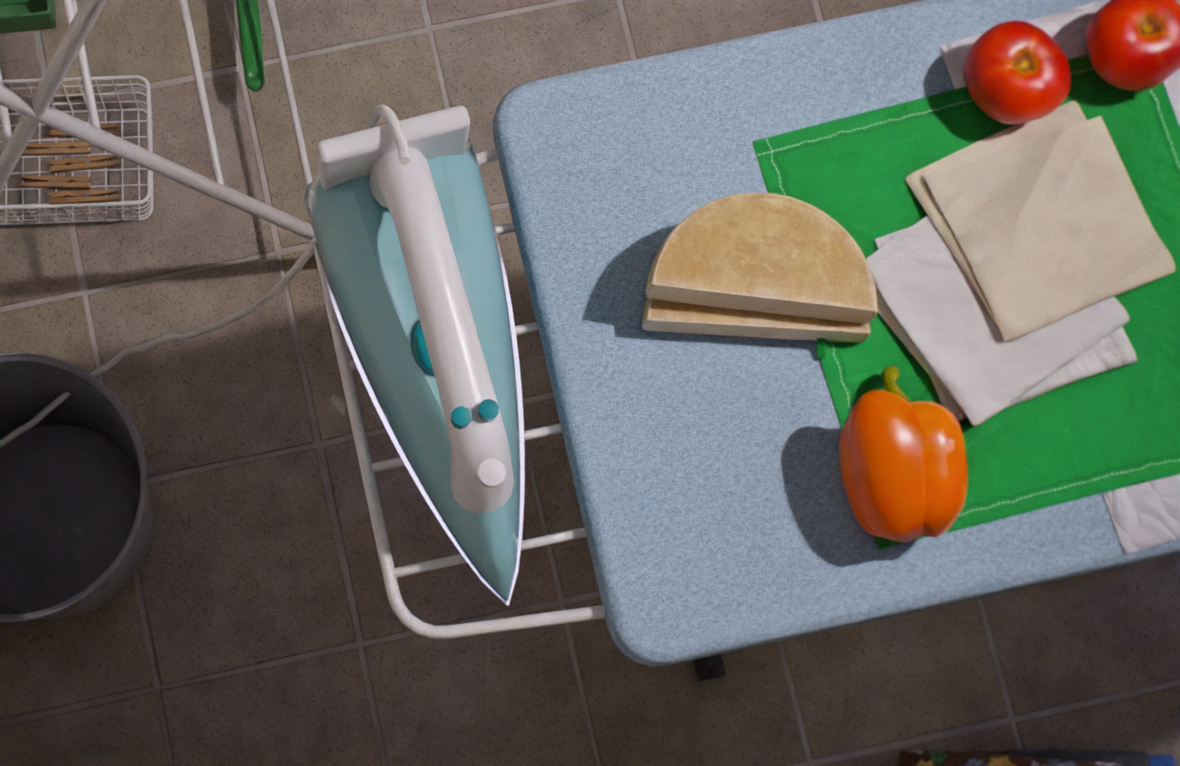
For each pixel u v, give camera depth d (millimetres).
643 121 1433
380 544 1386
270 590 2232
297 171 2337
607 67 1444
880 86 1438
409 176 1301
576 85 1439
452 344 1272
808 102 1436
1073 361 1386
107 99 2357
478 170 1395
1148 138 1428
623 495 1375
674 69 1441
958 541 1368
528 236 1416
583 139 1430
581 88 1438
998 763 2138
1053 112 1430
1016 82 1379
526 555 2240
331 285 1408
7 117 1736
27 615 1966
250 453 2266
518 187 1424
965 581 1362
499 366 1349
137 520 1986
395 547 2243
